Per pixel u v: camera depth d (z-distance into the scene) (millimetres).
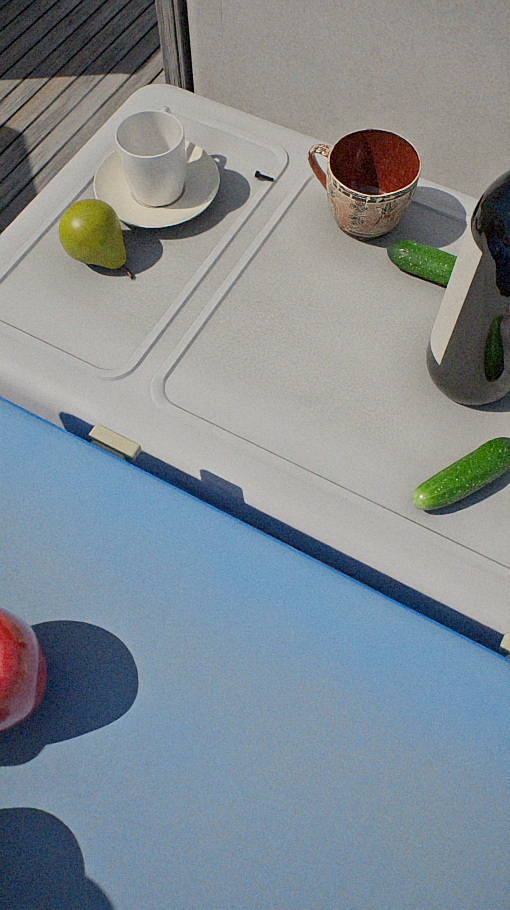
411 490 712
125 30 1703
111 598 501
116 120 952
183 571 510
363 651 484
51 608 498
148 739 460
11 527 525
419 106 937
